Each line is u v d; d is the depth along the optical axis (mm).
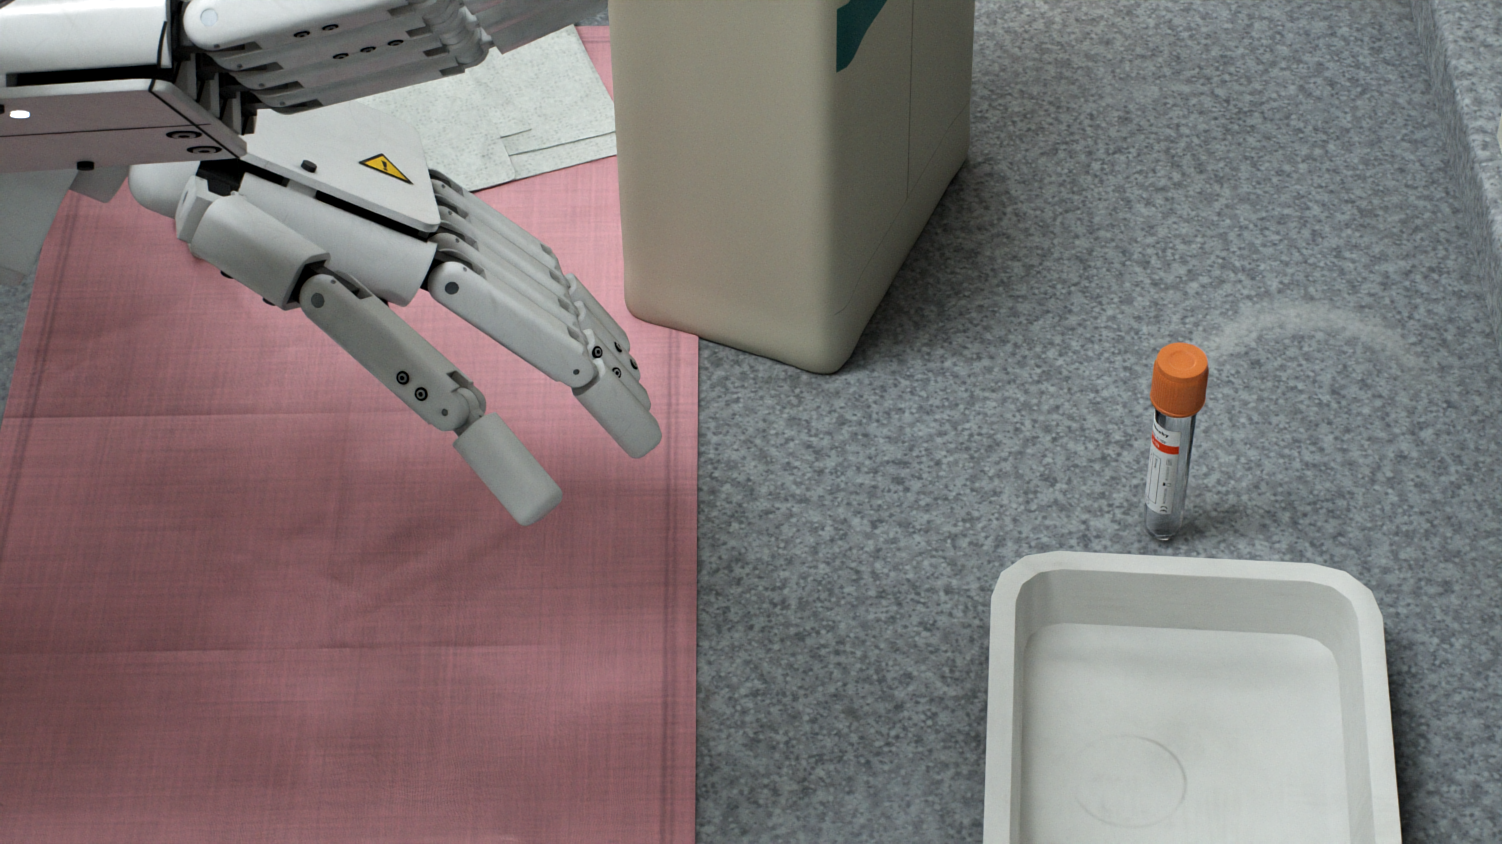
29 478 1021
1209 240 1102
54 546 999
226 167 833
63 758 938
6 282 835
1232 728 943
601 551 997
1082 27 1188
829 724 948
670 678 959
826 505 1012
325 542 1000
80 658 966
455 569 991
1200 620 963
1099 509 1010
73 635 973
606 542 999
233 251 798
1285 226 1107
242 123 746
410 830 918
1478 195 979
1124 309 1077
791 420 1040
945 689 957
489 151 1130
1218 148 1137
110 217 1112
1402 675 960
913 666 964
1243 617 961
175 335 1068
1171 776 930
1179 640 965
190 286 1086
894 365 1058
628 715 949
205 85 706
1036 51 1178
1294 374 1054
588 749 940
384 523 1006
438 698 954
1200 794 925
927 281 1088
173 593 985
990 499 1014
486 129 1138
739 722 948
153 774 934
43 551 998
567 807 924
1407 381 1051
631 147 1015
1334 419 1039
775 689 958
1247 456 1027
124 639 971
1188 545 999
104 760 937
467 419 791
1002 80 1166
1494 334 962
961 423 1038
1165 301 1080
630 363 924
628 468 1023
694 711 950
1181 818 919
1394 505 1011
